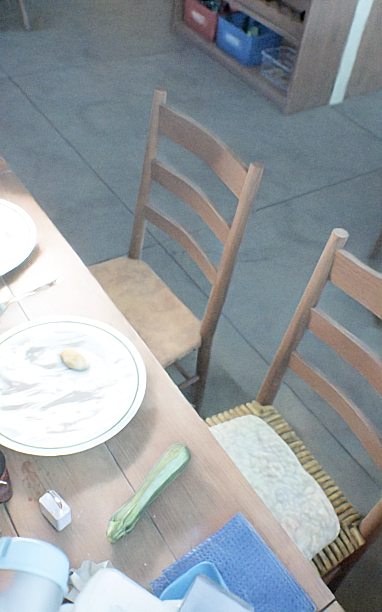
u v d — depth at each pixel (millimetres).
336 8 2956
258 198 2679
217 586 386
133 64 3521
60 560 408
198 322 1474
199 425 914
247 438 1230
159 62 3577
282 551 790
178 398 946
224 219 1281
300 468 1193
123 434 889
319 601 751
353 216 2653
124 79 3373
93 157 2778
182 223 2493
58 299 1073
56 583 399
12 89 3153
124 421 878
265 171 2844
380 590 1509
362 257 2452
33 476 829
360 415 1098
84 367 948
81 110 3076
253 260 2369
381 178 2901
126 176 2696
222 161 1235
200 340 1440
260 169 1140
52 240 1187
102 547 770
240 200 1195
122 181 2666
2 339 965
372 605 1482
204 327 1423
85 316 1050
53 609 390
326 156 2999
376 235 2570
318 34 3000
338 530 1107
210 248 2396
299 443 1256
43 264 1134
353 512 1159
